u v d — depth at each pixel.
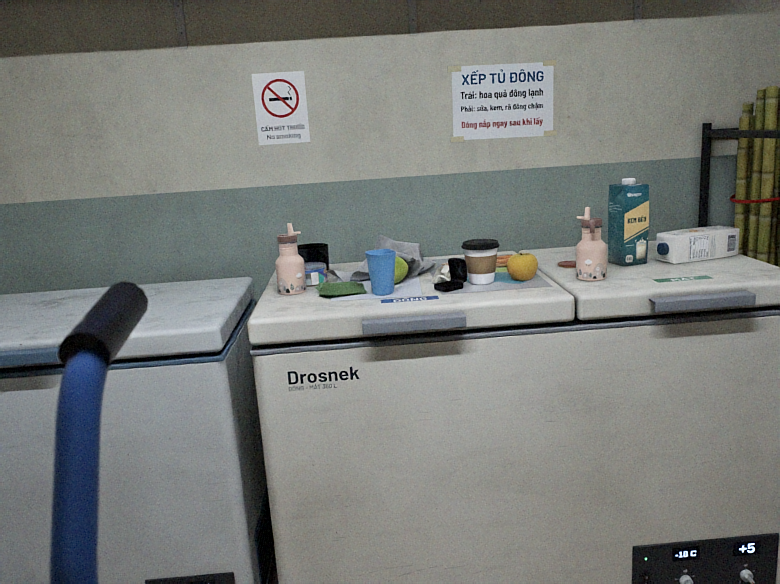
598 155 2.092
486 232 2.127
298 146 2.035
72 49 1.939
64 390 0.410
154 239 2.074
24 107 1.967
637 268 1.715
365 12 1.961
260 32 1.957
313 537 1.600
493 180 2.091
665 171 2.115
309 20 1.957
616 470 1.605
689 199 2.139
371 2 1.956
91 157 2.009
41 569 1.624
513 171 2.088
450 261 1.641
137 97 1.978
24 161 2.001
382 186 2.076
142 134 2.002
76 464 0.397
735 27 2.028
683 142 2.097
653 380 1.558
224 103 1.996
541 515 1.621
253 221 2.078
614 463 1.601
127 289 0.495
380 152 2.053
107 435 1.556
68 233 2.055
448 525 1.613
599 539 1.645
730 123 2.092
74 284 2.091
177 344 1.513
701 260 1.753
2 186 2.014
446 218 2.110
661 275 1.628
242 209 2.068
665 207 2.141
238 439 1.628
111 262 2.082
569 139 2.076
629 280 1.600
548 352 1.528
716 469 1.619
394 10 1.964
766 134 1.766
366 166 2.060
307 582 1.627
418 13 1.970
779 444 1.614
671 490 1.626
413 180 2.077
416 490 1.588
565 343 1.526
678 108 2.073
